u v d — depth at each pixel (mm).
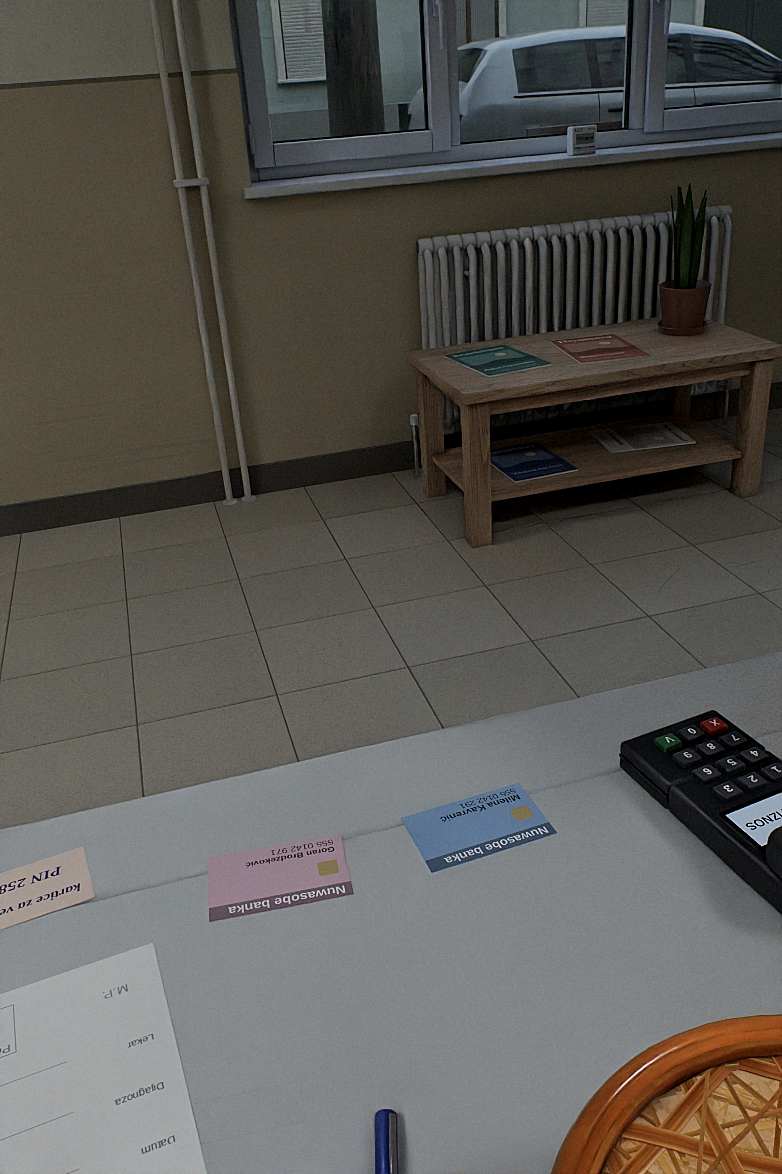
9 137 2557
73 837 637
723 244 3129
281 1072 474
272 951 541
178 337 2894
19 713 2111
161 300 2836
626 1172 324
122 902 582
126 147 2642
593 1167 319
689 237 2736
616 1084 343
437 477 3019
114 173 2661
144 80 2587
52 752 1975
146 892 588
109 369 2878
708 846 583
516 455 2920
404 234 2949
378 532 2838
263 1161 435
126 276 2782
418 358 2820
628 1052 471
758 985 500
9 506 2962
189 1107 460
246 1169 432
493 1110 449
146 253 2770
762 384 2731
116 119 2607
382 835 619
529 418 3217
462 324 2986
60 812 1805
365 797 653
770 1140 331
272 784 672
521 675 2113
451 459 2940
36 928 568
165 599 2547
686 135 3241
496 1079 463
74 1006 516
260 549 2786
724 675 754
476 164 2957
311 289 2942
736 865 561
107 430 2953
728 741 634
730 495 2907
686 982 505
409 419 3211
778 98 3290
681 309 2813
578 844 600
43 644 2376
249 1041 491
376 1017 498
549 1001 500
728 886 561
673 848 592
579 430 3099
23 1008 517
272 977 525
